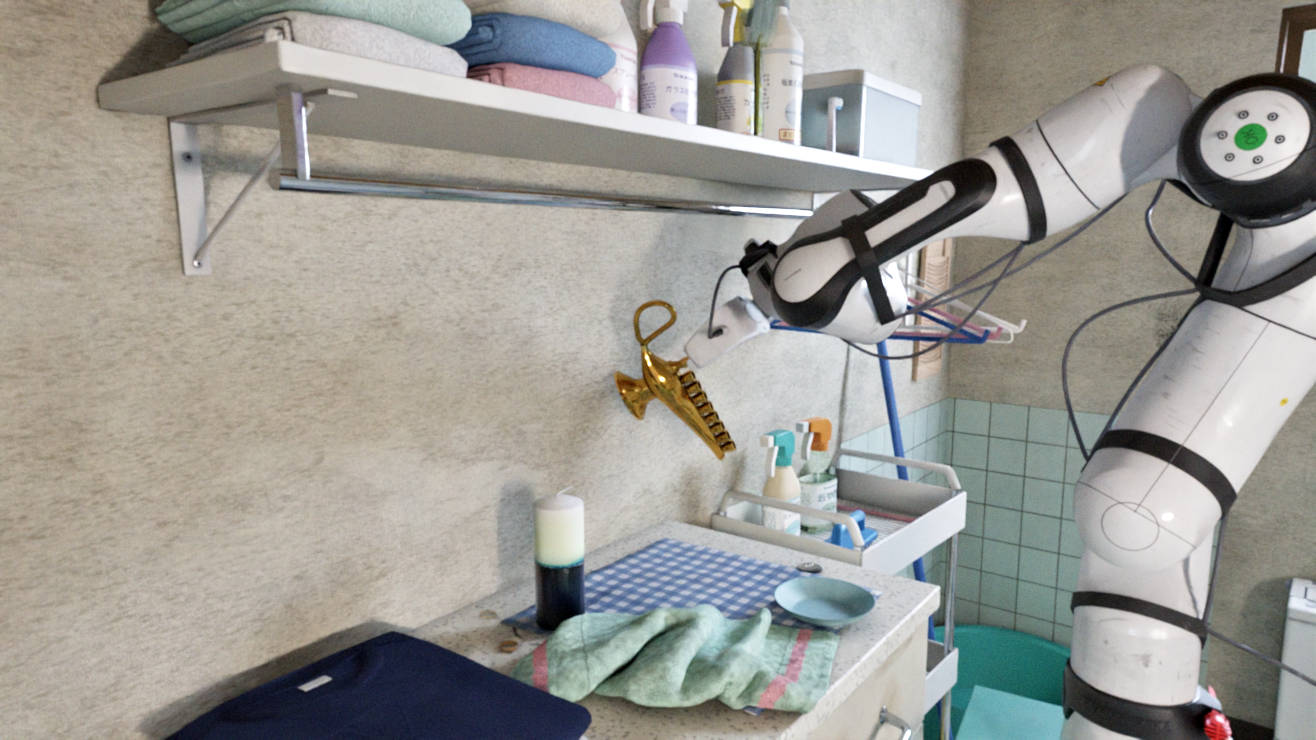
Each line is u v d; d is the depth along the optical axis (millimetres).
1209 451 734
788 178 1324
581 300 1142
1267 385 723
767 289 1034
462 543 1014
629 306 1226
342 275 854
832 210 983
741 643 848
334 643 888
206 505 769
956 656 1630
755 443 1561
